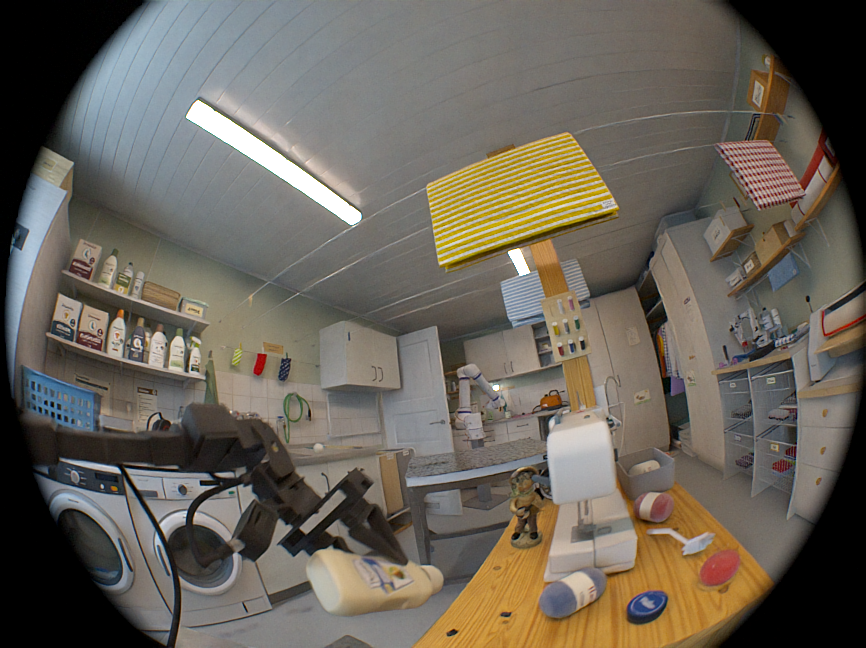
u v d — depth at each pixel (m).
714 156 1.019
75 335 0.452
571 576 0.235
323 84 0.773
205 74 0.482
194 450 0.152
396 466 2.304
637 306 2.796
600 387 0.851
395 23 0.573
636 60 0.608
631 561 0.235
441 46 0.695
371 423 2.765
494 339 3.858
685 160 1.153
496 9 0.523
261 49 0.512
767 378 0.630
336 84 0.790
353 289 2.536
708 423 1.377
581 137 1.150
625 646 0.077
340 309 2.832
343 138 1.070
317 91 0.796
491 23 0.589
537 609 0.226
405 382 2.960
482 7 0.518
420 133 1.123
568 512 0.449
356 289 2.545
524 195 0.672
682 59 0.471
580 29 0.546
